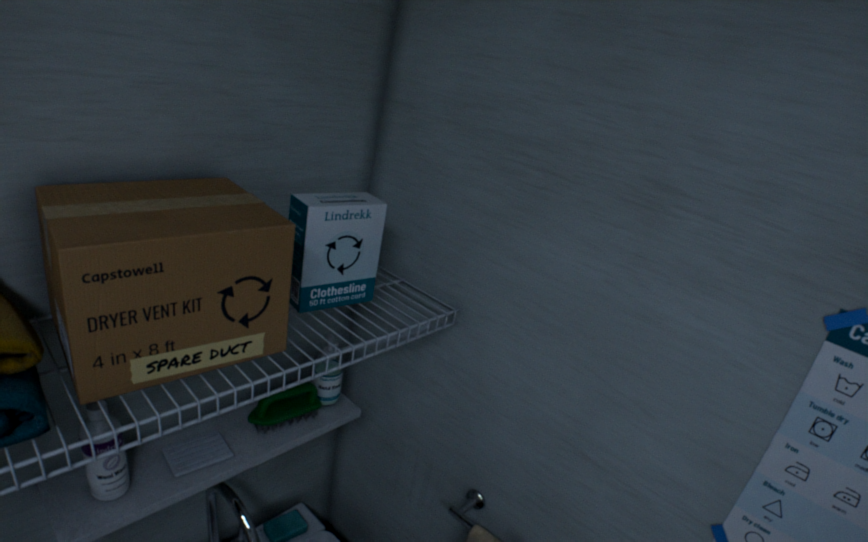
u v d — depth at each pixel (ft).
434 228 3.217
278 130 2.823
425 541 3.867
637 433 2.514
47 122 1.922
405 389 3.681
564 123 2.502
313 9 2.663
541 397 2.888
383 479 4.083
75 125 2.011
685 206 2.177
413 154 3.227
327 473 4.560
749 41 1.871
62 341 1.868
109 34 1.970
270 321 2.217
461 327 3.209
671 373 2.346
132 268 1.674
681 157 2.149
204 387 3.117
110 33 1.971
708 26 1.963
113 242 1.601
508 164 2.769
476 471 3.344
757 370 2.073
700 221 2.143
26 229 2.012
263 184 2.893
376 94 3.266
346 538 4.703
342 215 2.630
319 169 3.165
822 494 1.942
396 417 3.812
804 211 1.854
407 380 3.647
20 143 1.874
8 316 1.592
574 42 2.379
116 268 1.632
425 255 3.310
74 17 1.844
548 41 2.470
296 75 2.763
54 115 1.933
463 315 3.181
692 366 2.271
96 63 1.978
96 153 2.124
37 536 2.549
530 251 2.774
